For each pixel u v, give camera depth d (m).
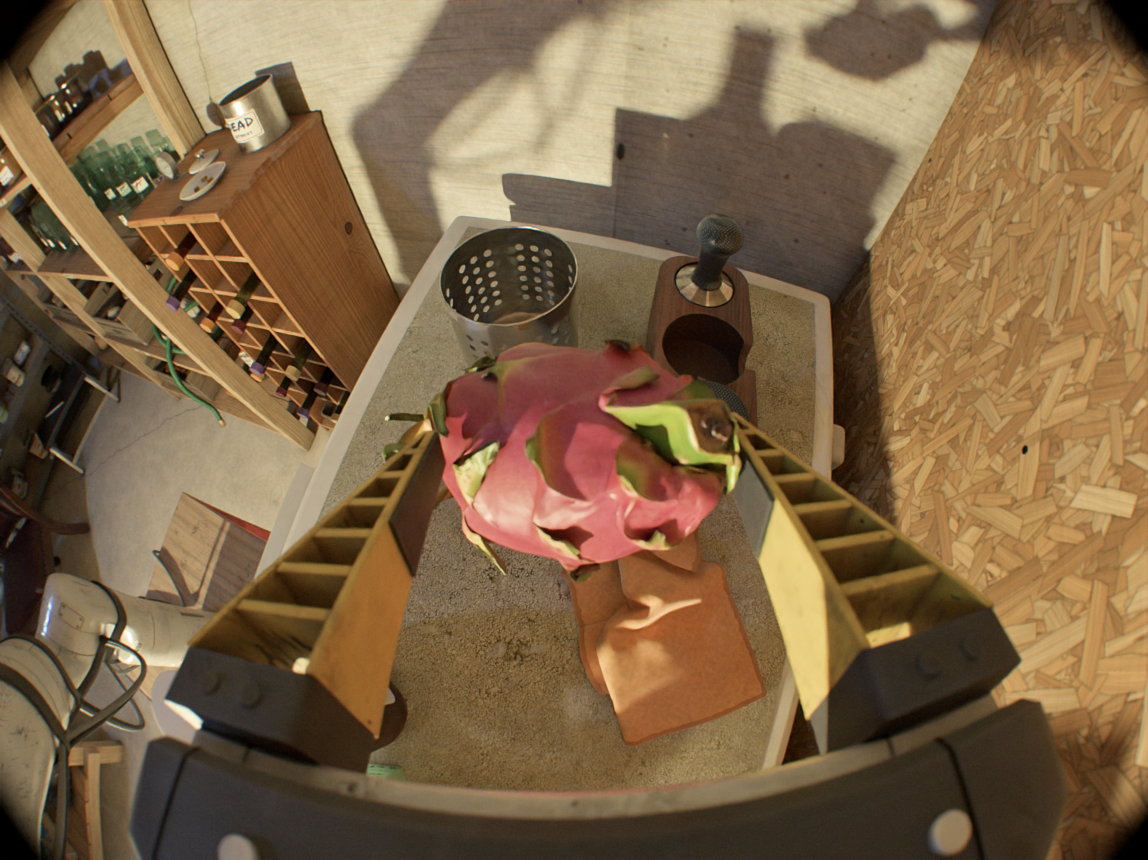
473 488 0.126
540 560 0.402
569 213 0.705
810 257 0.632
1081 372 0.174
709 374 0.434
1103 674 0.102
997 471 0.258
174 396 1.417
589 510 0.111
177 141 0.554
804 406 0.465
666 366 0.385
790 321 0.513
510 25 0.417
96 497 1.259
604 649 0.346
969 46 0.239
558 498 0.113
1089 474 0.158
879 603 0.066
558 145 0.586
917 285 0.426
